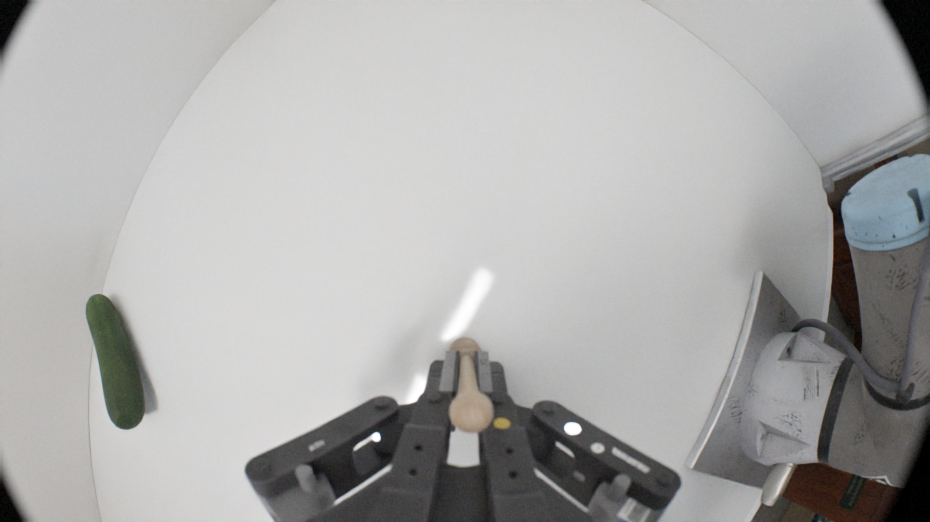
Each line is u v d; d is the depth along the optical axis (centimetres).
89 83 8.9
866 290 5.2
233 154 20.2
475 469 7.3
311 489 6.4
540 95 20.6
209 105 21.1
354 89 20.8
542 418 9.2
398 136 20.1
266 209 19.5
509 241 19.1
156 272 18.9
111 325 15.7
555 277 18.8
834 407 7.5
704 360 17.9
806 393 10.5
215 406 17.5
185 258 19.1
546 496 6.1
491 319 18.5
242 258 19.1
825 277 18.6
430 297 18.7
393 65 21.1
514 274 18.8
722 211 19.5
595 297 18.6
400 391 17.9
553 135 20.1
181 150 20.5
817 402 9.2
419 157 19.9
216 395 17.7
